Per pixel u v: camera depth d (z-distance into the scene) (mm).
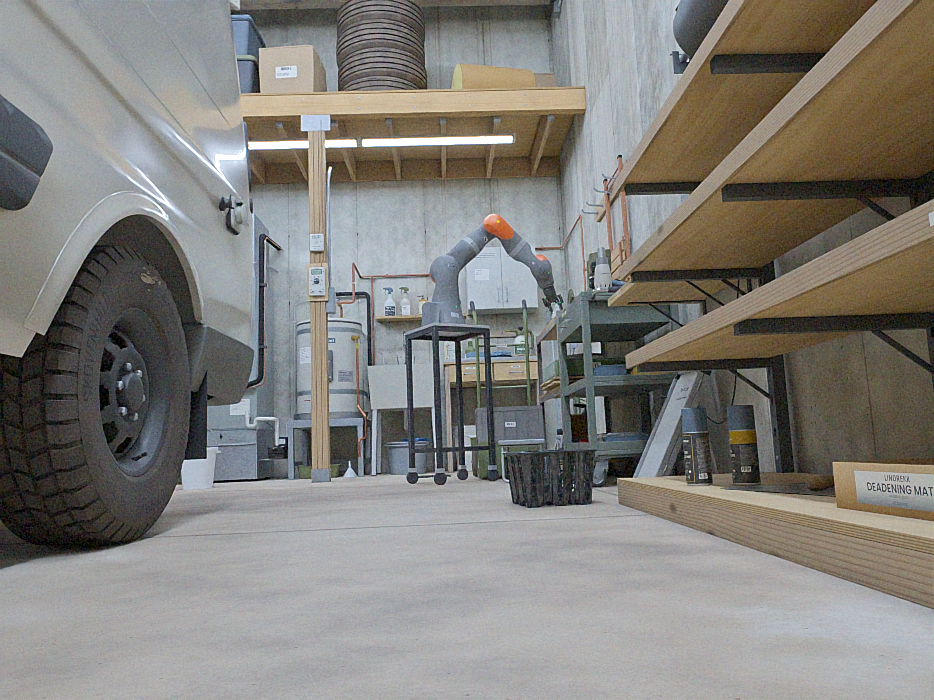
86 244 1569
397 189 6569
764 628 783
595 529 1710
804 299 1340
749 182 1575
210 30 2694
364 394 6046
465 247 4326
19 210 1347
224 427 5629
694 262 2281
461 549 1472
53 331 1553
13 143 1295
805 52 1622
